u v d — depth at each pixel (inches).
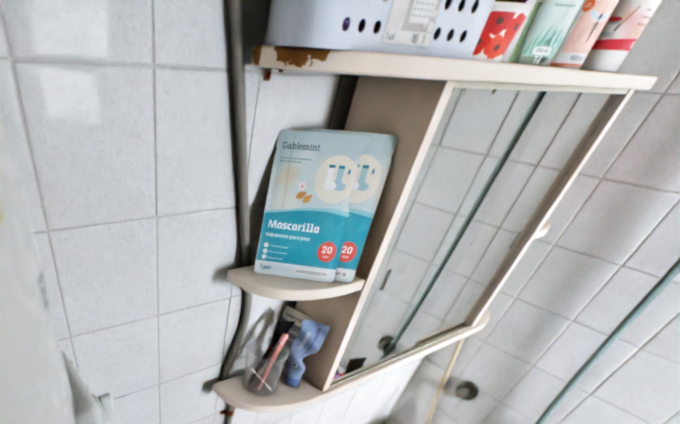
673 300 33.83
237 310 28.20
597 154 34.71
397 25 15.18
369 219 21.78
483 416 50.89
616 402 39.27
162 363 27.60
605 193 35.09
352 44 15.11
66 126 15.79
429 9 15.20
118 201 18.77
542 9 21.70
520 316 43.69
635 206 33.86
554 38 22.35
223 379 31.88
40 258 18.53
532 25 22.21
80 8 13.83
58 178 16.81
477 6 15.81
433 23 15.56
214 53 16.93
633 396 38.05
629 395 38.27
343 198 21.50
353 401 51.61
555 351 42.07
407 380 57.70
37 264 9.41
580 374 39.60
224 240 23.59
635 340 36.63
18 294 8.00
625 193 34.09
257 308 29.24
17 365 8.30
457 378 52.15
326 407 48.13
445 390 54.07
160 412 31.09
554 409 42.80
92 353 23.75
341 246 22.66
